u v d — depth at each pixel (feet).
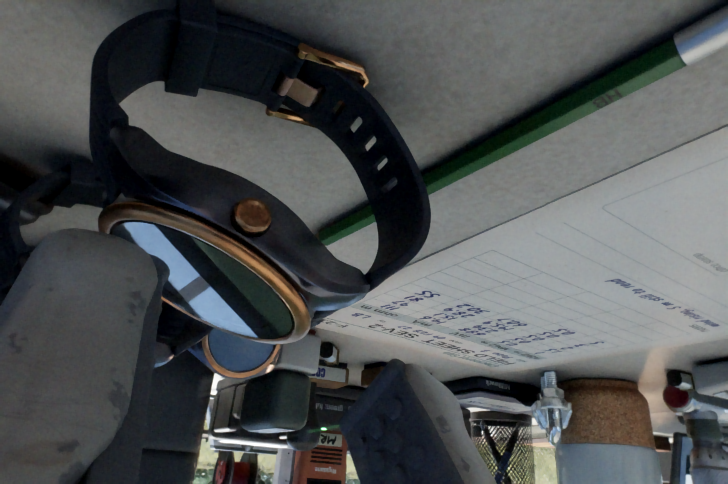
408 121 0.475
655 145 0.485
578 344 1.107
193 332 0.630
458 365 1.400
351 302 0.324
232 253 0.269
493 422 2.333
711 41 0.346
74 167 0.552
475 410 2.148
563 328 1.011
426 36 0.386
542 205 0.597
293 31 0.390
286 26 0.386
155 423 1.057
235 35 0.367
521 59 0.400
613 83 0.392
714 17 0.343
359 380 1.712
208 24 0.351
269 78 0.410
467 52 0.397
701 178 0.524
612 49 0.386
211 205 0.266
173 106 0.480
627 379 1.406
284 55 0.387
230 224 0.265
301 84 0.411
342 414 1.735
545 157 0.513
